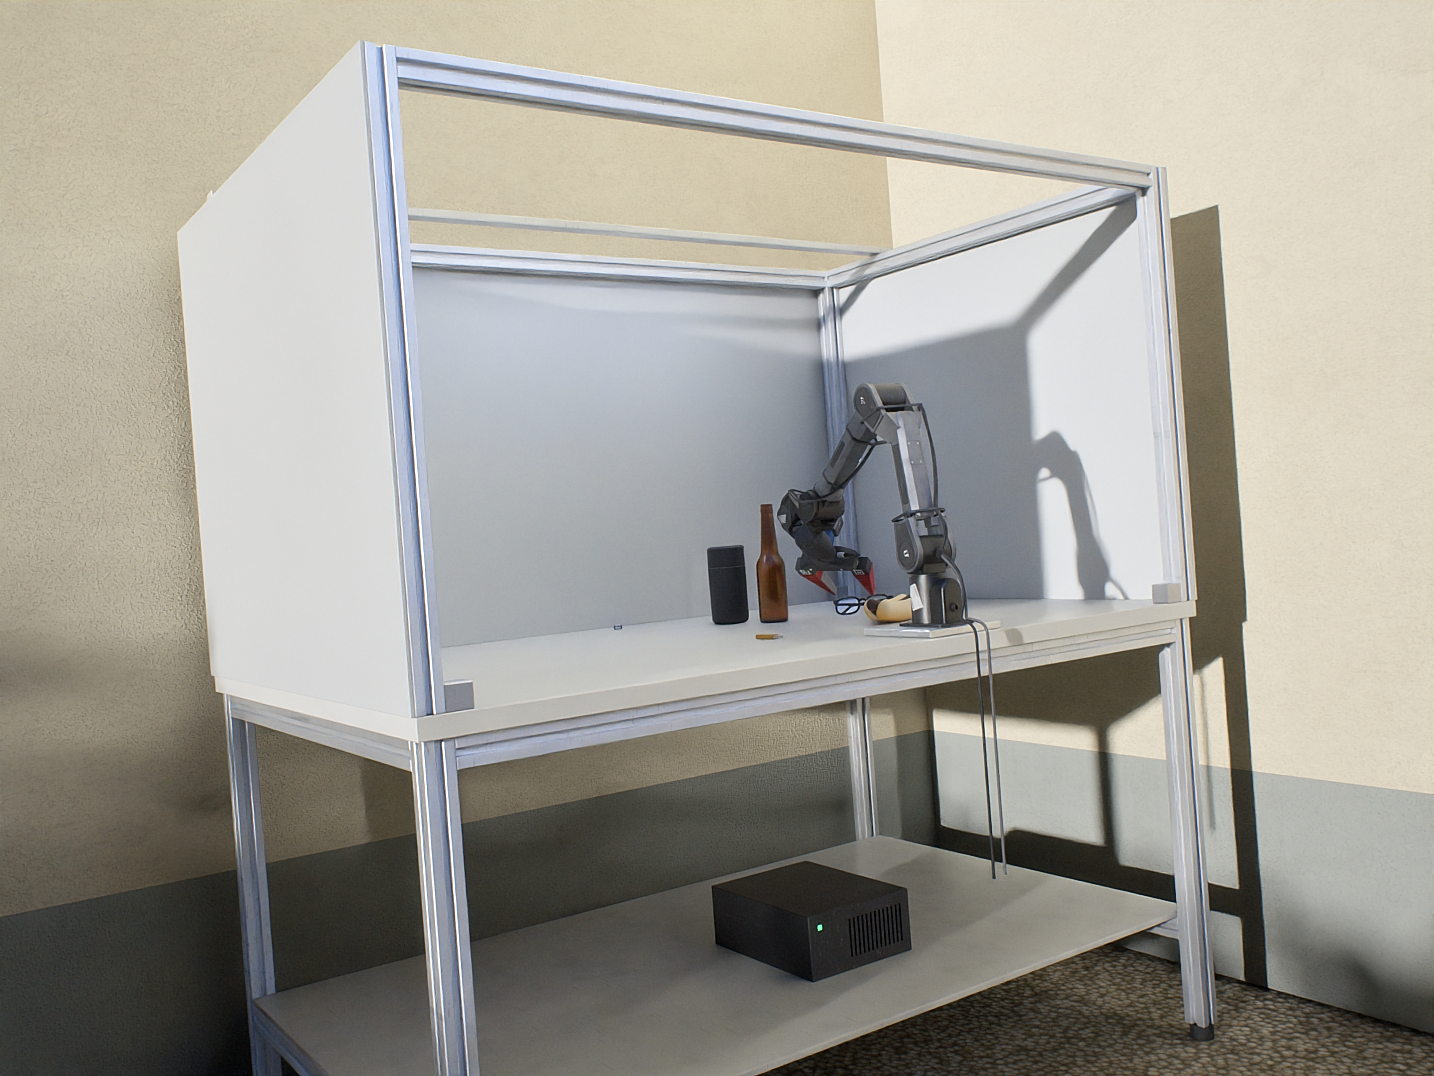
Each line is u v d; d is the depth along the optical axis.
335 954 2.549
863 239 3.383
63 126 2.330
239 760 2.355
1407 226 2.316
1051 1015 2.610
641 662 2.031
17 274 2.280
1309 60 2.447
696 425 3.018
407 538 1.563
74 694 2.307
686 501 2.994
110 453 2.354
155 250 2.409
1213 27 2.611
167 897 2.381
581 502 2.837
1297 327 2.503
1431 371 2.298
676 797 3.002
